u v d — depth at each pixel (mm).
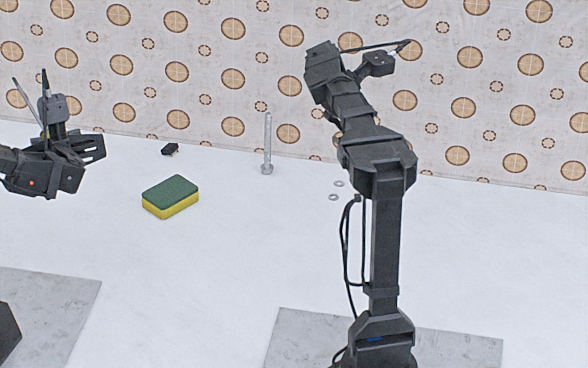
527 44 2435
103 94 2667
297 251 2441
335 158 2661
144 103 2663
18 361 2177
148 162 2646
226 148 2693
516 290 2376
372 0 2437
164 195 2509
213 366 2196
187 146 2695
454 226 2517
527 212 2560
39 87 2685
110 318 2280
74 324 2252
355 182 1906
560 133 2535
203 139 2690
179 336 2250
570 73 2455
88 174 2607
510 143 2568
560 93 2483
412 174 1925
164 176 2611
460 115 2550
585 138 2532
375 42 2488
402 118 2577
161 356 2211
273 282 2370
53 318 2262
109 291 2335
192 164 2646
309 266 2409
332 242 2466
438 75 2506
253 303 2323
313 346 2230
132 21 2554
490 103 2523
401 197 1915
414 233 2496
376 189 1897
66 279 2343
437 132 2582
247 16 2503
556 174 2591
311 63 2146
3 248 2419
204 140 2691
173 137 2700
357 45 2499
